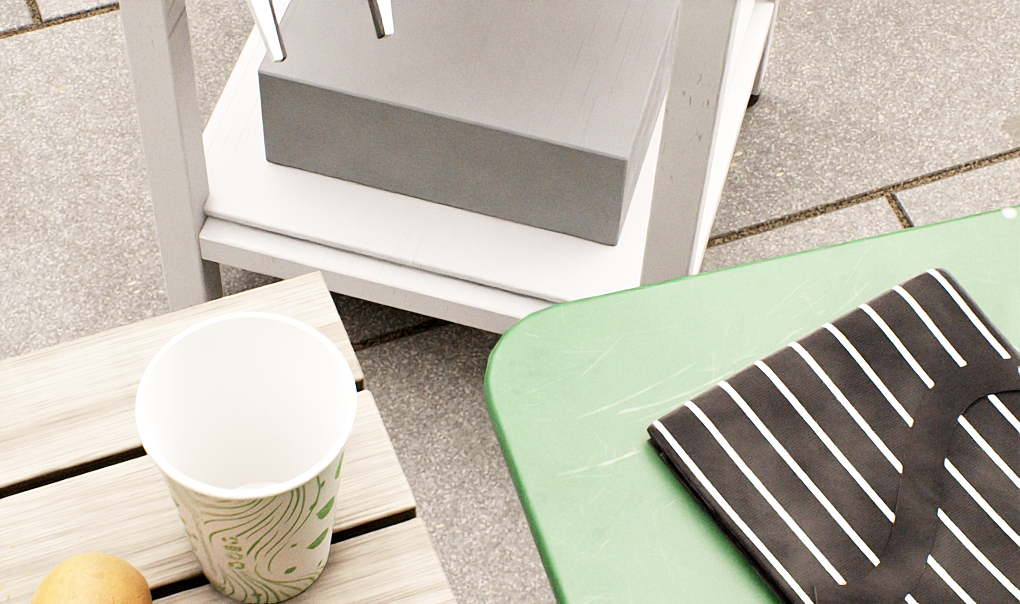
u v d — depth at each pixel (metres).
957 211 1.751
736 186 1.758
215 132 1.598
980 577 1.033
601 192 1.485
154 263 1.693
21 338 1.649
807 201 1.752
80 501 0.887
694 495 1.060
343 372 0.797
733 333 1.122
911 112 1.810
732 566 1.044
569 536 1.050
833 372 1.093
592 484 1.067
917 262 1.153
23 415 0.909
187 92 1.435
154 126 1.449
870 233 1.736
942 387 1.094
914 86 1.826
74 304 1.669
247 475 0.881
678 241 1.392
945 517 1.053
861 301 1.137
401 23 1.511
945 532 1.048
